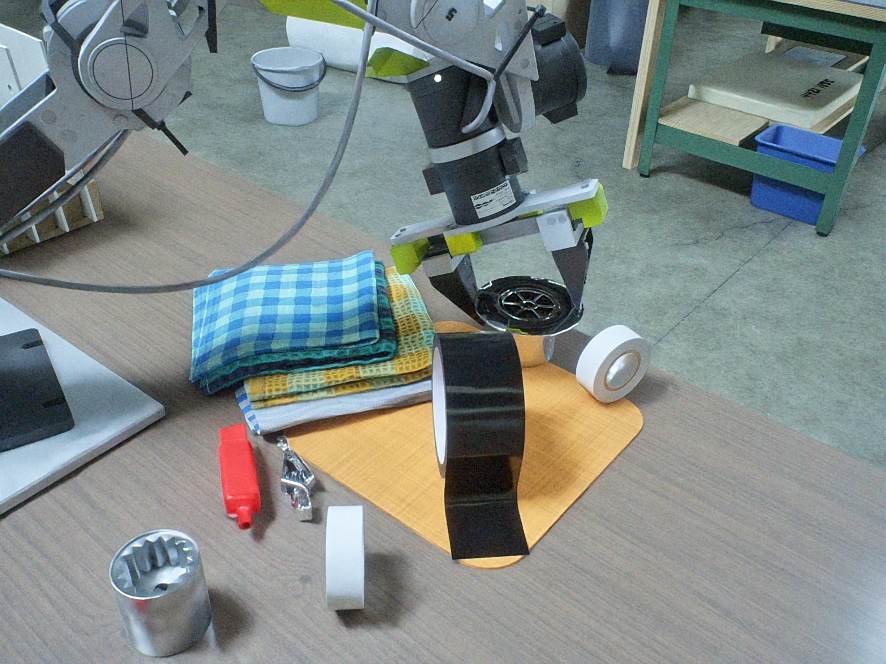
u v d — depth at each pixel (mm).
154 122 501
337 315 668
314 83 3304
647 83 2941
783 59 3379
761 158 2746
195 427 600
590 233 637
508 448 514
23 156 484
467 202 602
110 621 466
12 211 498
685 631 472
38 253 795
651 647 463
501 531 525
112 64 466
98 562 499
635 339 609
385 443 589
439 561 508
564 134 3387
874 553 523
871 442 1902
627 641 466
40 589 482
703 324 2279
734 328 2267
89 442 569
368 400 609
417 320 681
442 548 514
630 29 3876
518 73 559
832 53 3636
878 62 2400
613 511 546
